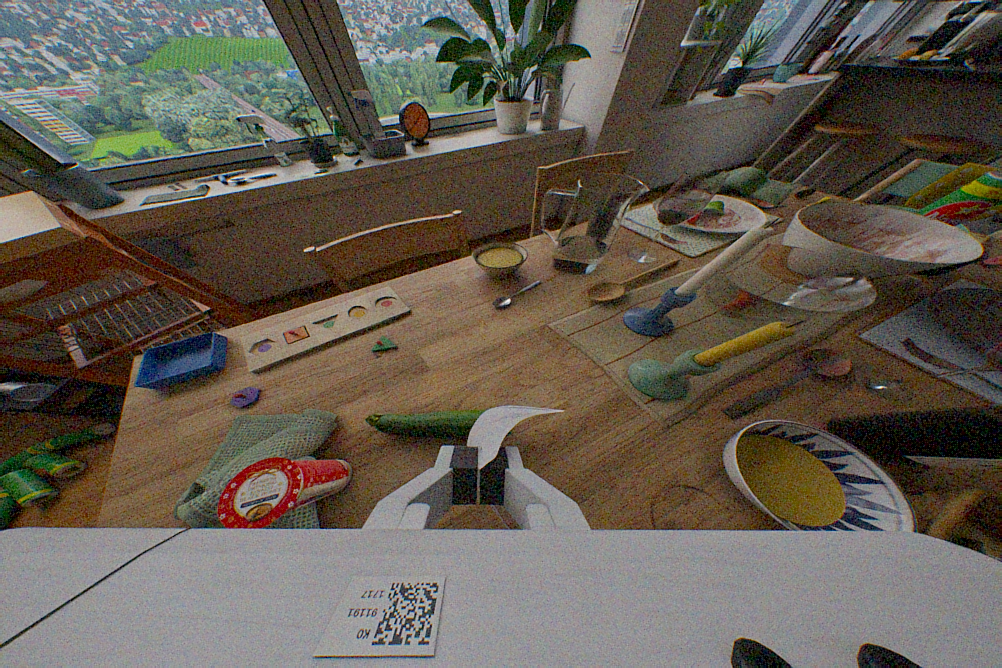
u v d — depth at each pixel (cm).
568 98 143.0
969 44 113.2
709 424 33.5
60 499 91.6
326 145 109.3
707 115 177.7
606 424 34.0
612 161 88.1
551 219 199.4
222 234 112.9
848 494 25.7
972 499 23.6
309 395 38.1
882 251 47.6
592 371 39.0
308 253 54.4
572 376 38.6
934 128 129.3
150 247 102.5
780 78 194.1
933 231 43.5
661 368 35.2
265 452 28.9
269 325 47.4
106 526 28.8
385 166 116.4
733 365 38.7
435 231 65.7
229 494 21.5
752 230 25.2
